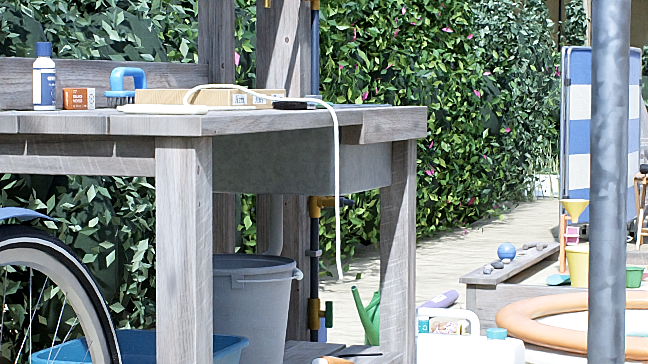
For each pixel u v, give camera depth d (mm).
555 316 4596
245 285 2961
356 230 7233
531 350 4070
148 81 3307
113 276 4549
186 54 4892
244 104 2879
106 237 4521
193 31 5427
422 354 3682
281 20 3735
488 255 7867
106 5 5190
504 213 10462
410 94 7659
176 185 2350
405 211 3469
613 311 1858
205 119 2323
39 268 2141
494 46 9447
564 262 5703
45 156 2443
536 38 10823
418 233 8242
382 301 3502
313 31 3760
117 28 4837
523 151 10915
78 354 2779
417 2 8438
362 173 3239
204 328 2388
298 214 3753
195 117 2310
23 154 2457
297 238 3758
